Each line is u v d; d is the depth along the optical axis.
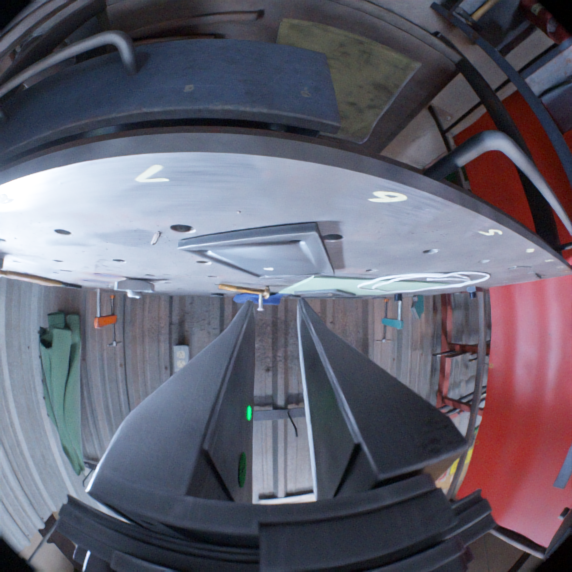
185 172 0.075
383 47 0.369
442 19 0.264
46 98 0.065
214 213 0.114
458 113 0.704
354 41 0.368
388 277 0.307
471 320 1.291
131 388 0.790
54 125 0.068
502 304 0.526
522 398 0.384
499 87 0.343
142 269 0.258
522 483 0.238
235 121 0.193
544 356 0.341
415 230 0.130
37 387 0.640
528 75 0.121
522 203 0.421
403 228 0.129
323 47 0.404
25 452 0.451
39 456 0.533
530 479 0.218
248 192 0.093
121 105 0.080
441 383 1.073
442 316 1.138
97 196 0.079
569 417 0.192
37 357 0.682
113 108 0.079
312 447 0.069
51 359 0.549
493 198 0.536
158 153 0.061
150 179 0.075
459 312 1.264
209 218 0.120
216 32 0.342
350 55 0.422
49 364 0.557
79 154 0.054
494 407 0.482
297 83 0.105
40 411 0.615
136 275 0.304
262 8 0.278
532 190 0.261
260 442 0.907
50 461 0.573
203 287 0.482
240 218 0.122
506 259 0.179
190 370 0.051
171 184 0.082
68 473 0.600
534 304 0.403
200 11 0.260
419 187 0.083
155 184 0.080
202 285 0.444
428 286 0.413
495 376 0.512
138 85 0.083
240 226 0.134
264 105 0.097
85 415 0.723
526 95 0.155
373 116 0.670
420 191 0.084
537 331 0.382
